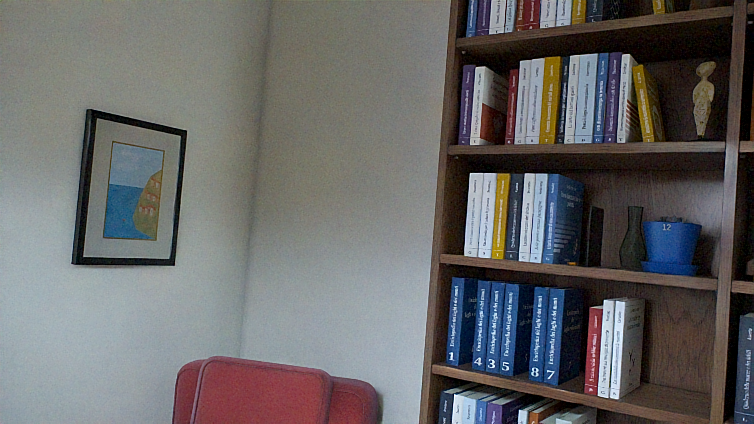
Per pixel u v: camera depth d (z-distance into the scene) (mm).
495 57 1700
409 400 1973
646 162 1499
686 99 1581
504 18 1583
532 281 1761
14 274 1703
